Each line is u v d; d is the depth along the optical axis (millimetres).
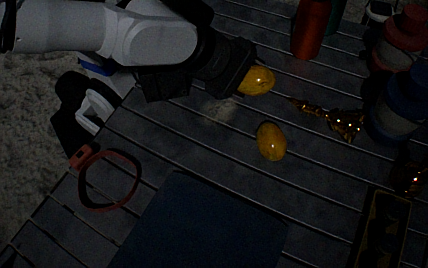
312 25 696
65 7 383
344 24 845
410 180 488
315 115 669
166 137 685
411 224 466
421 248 431
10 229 1182
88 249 530
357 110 658
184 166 632
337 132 630
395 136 556
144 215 552
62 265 511
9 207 1254
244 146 645
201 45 479
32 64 1870
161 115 728
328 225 502
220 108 719
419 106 502
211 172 615
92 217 575
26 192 1302
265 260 461
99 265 507
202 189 569
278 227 497
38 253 529
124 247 512
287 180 578
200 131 685
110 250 526
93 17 395
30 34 351
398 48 620
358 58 757
